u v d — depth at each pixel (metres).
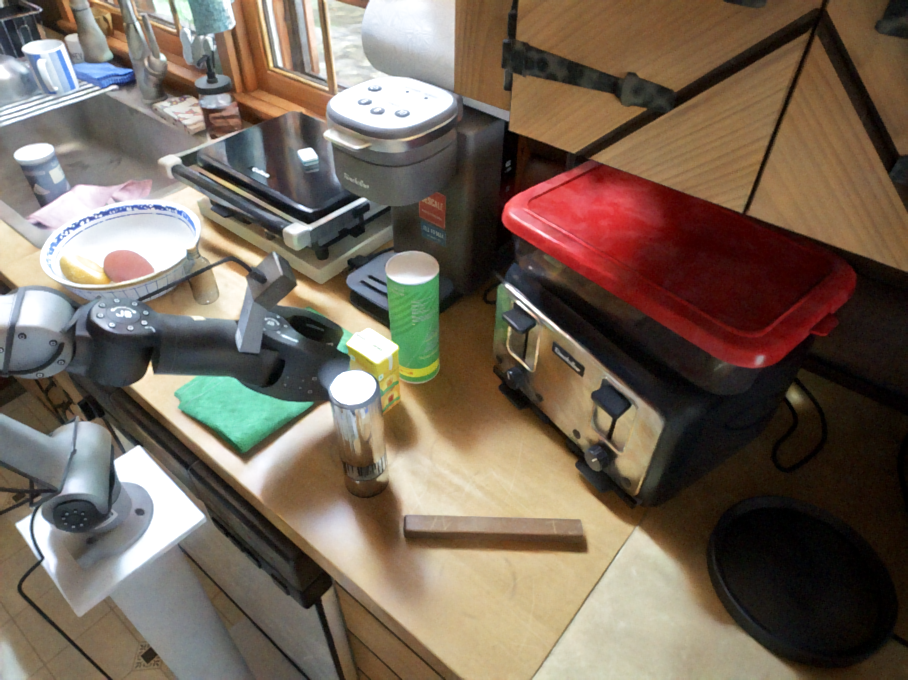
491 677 0.609
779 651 0.619
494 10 0.512
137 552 0.785
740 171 0.430
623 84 0.448
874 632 0.627
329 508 0.741
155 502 0.836
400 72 0.886
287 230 0.939
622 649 0.628
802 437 0.818
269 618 1.189
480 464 0.787
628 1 0.418
